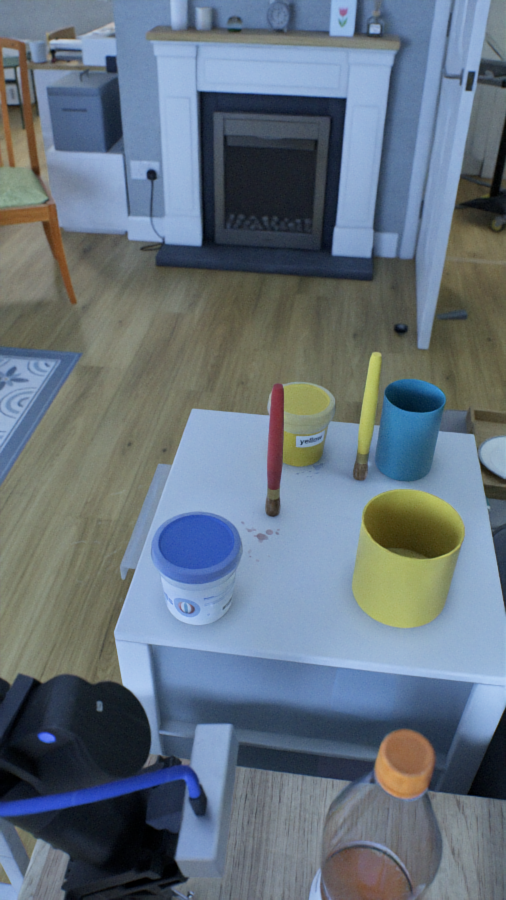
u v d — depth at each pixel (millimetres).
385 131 3255
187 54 3018
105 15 5701
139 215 3662
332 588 754
